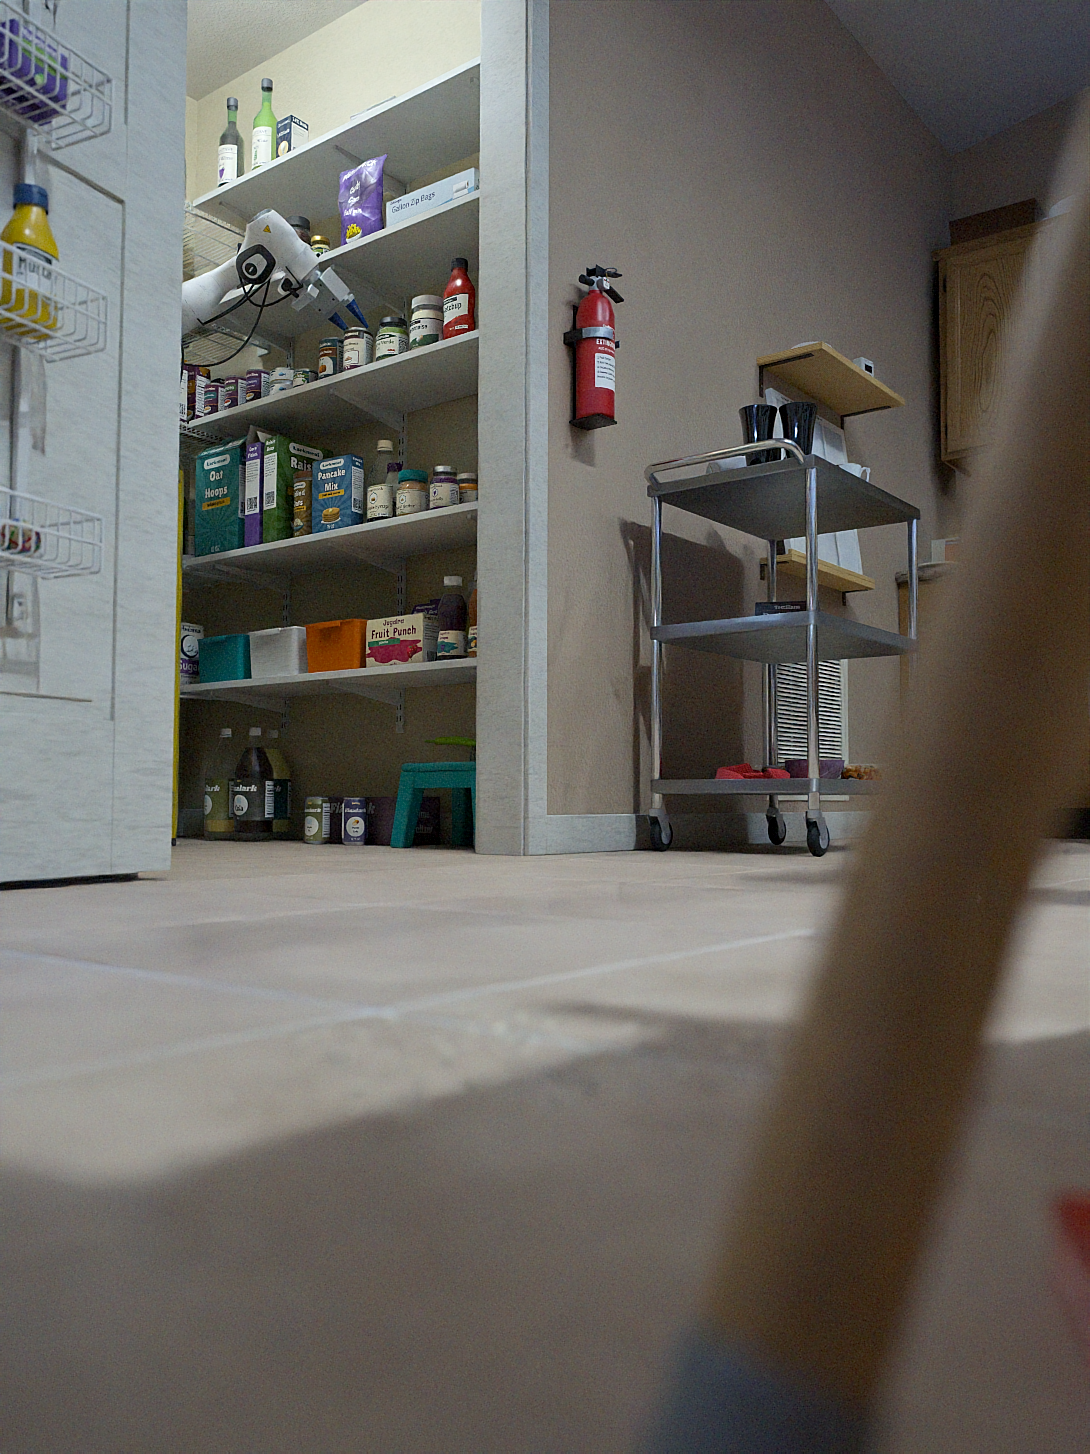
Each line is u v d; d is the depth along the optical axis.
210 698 3.477
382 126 3.049
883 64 4.158
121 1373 0.238
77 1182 0.357
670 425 3.007
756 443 2.532
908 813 0.197
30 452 1.531
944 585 0.214
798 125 3.644
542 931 1.050
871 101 4.107
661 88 3.020
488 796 2.555
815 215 3.722
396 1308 0.269
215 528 3.354
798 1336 0.177
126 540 1.672
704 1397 0.179
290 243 2.979
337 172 3.274
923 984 0.187
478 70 2.814
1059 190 4.478
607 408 2.625
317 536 3.067
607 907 1.291
